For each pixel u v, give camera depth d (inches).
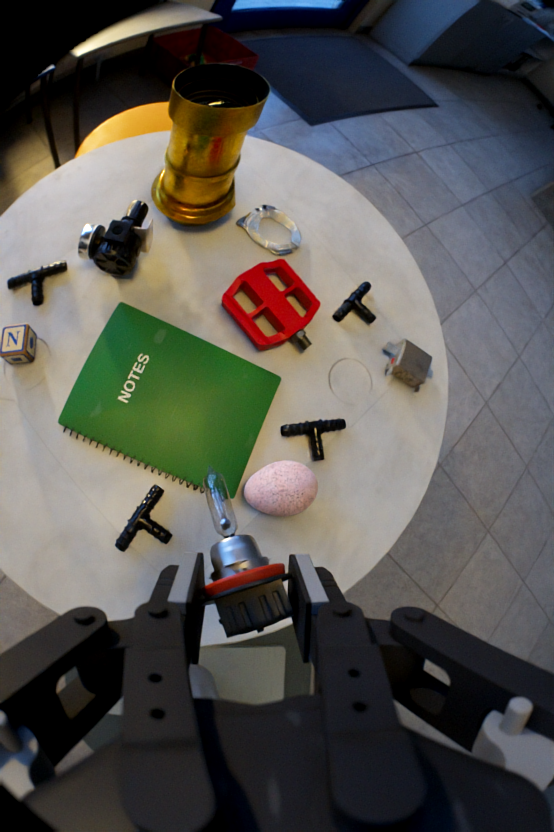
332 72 46.29
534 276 62.77
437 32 45.11
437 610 44.92
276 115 40.55
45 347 12.12
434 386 21.05
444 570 45.86
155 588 3.82
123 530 12.91
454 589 46.42
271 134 39.96
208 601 3.97
